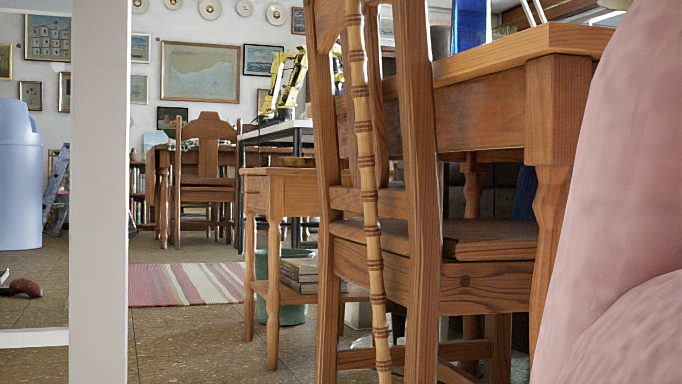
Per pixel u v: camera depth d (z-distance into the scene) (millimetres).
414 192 916
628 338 240
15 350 2023
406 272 994
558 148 723
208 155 4877
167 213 4885
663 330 218
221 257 4442
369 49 1063
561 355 316
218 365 1908
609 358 243
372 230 1012
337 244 1304
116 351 389
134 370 1843
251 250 2181
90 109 381
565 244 345
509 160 1496
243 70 6862
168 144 5324
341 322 2283
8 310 2610
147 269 3784
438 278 925
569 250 333
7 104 4639
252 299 2187
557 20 6695
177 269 3805
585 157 336
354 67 998
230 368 1880
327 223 1326
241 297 2960
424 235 917
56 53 6319
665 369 195
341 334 2289
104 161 384
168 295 2978
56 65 6331
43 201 5203
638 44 315
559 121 723
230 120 6852
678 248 294
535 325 745
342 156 1435
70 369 382
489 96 870
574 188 344
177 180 4814
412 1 903
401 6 903
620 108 313
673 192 296
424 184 915
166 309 2691
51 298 2879
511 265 968
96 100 382
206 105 6774
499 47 784
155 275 3564
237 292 3087
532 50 721
